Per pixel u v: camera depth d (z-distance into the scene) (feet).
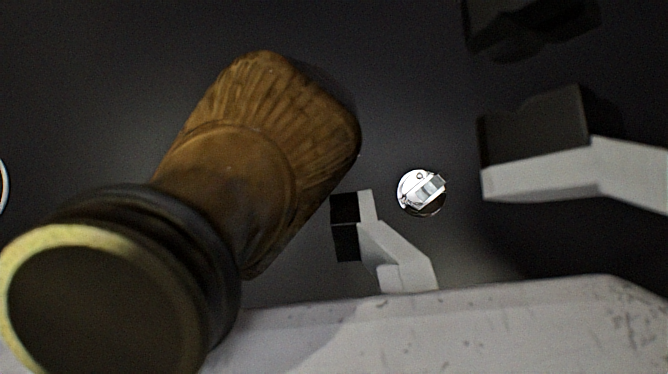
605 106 0.169
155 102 1.432
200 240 0.165
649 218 1.220
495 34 0.199
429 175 1.228
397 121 1.343
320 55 1.410
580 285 0.217
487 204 1.269
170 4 1.500
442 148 1.313
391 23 1.409
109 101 1.448
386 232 0.313
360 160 1.330
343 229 0.337
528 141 0.167
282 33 1.438
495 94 1.331
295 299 1.266
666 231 1.209
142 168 1.391
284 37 1.435
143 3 1.511
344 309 0.228
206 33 1.465
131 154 1.404
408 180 1.254
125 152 1.407
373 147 1.334
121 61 1.474
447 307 0.217
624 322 0.192
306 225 1.306
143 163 1.394
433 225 1.271
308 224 1.306
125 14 1.509
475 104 1.331
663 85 1.289
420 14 1.406
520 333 0.197
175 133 1.404
